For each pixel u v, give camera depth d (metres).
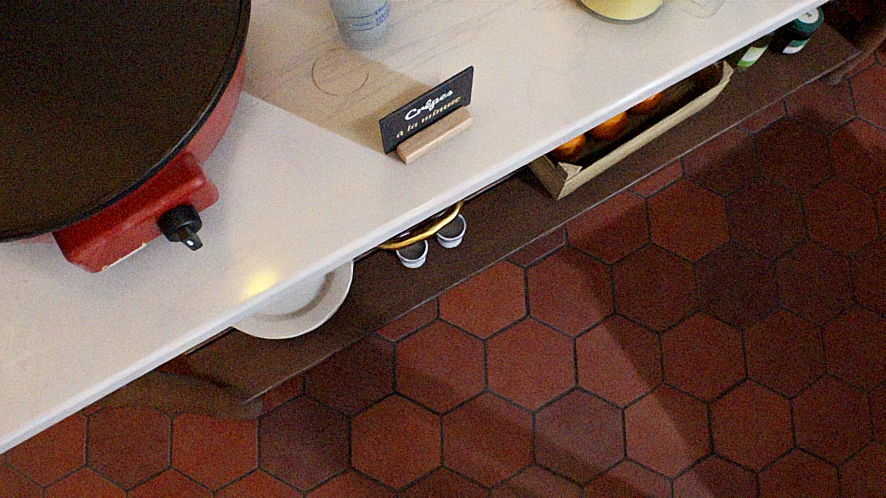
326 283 1.229
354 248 0.548
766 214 1.461
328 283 1.226
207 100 0.461
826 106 1.531
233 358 1.220
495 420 1.346
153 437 1.327
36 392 0.511
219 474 1.311
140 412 1.339
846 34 1.409
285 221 0.549
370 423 1.342
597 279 1.421
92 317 0.527
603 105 0.578
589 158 1.318
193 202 0.503
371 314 1.244
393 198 0.555
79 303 0.530
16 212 0.442
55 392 0.512
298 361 1.221
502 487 1.312
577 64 0.588
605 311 1.404
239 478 1.312
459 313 1.400
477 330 1.391
